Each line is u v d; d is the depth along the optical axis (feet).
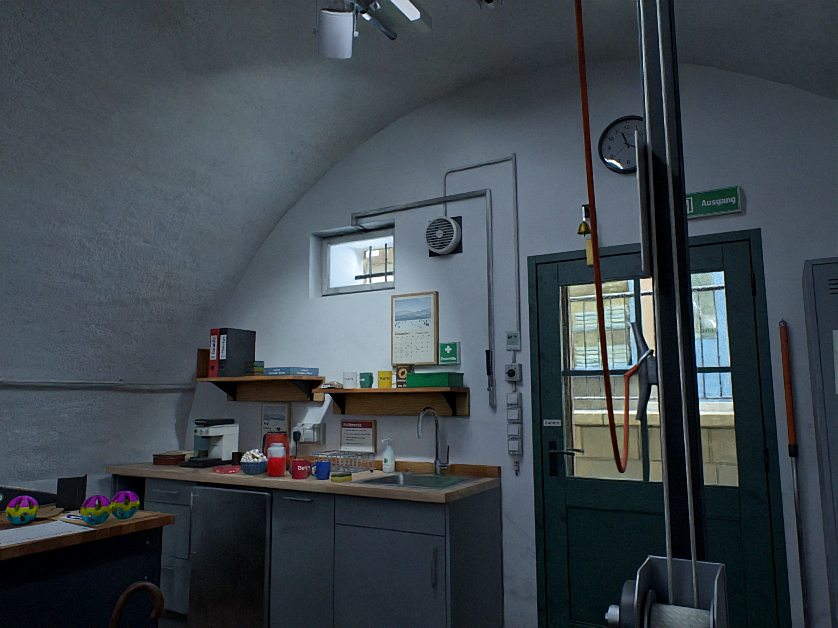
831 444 7.016
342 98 11.388
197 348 14.200
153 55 9.107
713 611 2.562
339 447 12.299
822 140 8.755
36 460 11.666
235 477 10.797
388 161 12.467
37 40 8.197
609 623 2.762
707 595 2.791
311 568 9.947
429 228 11.600
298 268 13.343
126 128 9.984
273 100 10.829
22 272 10.464
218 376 12.849
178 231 12.234
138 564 6.307
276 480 10.334
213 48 9.341
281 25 9.321
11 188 9.572
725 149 9.372
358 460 11.862
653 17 3.213
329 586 9.738
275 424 13.046
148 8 8.415
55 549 5.610
